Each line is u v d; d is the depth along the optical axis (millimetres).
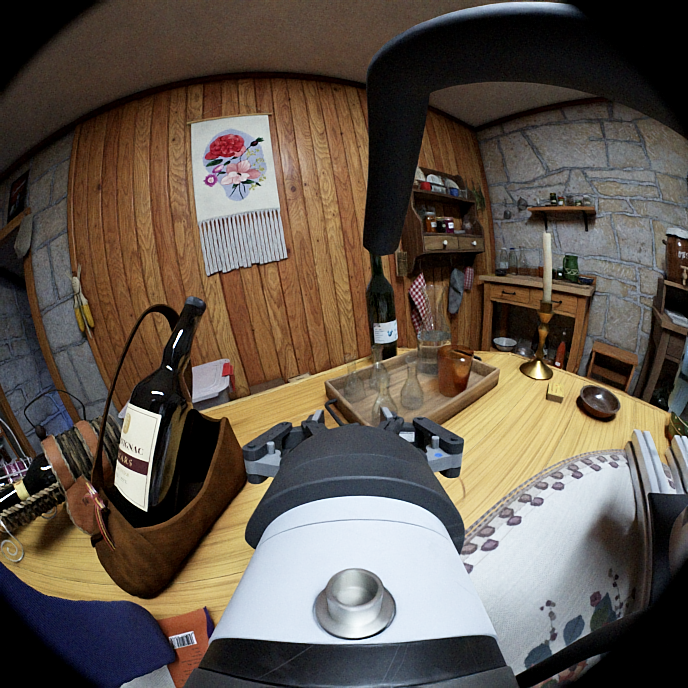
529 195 1191
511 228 1481
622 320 760
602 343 931
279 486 61
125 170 622
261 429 423
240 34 341
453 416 367
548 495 167
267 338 1154
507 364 486
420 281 1339
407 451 77
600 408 235
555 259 1199
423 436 162
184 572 149
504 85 591
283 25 341
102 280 735
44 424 846
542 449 236
